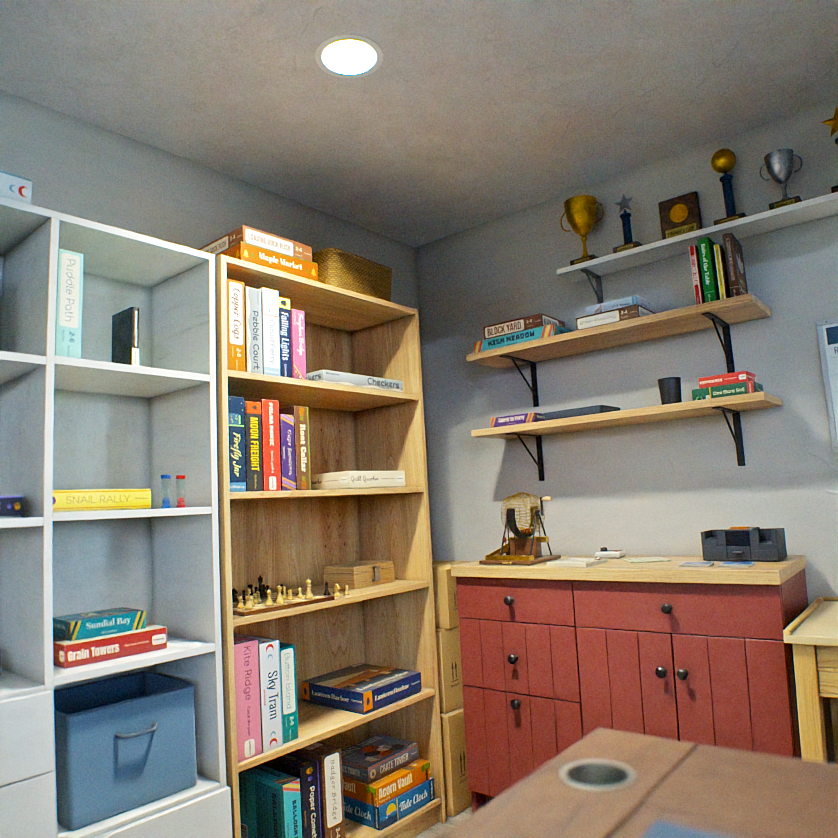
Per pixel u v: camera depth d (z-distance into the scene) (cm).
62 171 191.0
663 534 234.5
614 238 253.6
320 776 194.1
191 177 225.8
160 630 167.4
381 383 237.1
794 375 210.5
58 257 155.6
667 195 241.1
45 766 134.8
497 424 257.8
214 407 181.2
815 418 205.8
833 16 167.2
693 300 233.0
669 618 192.5
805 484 206.4
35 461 148.7
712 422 226.2
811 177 210.3
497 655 229.0
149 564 194.9
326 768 195.1
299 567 238.5
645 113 212.1
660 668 190.3
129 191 207.2
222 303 185.6
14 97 182.1
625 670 199.7
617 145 231.9
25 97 183.9
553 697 214.4
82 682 175.4
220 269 186.7
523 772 219.3
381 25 166.1
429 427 305.9
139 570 192.2
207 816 161.5
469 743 233.8
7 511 142.2
